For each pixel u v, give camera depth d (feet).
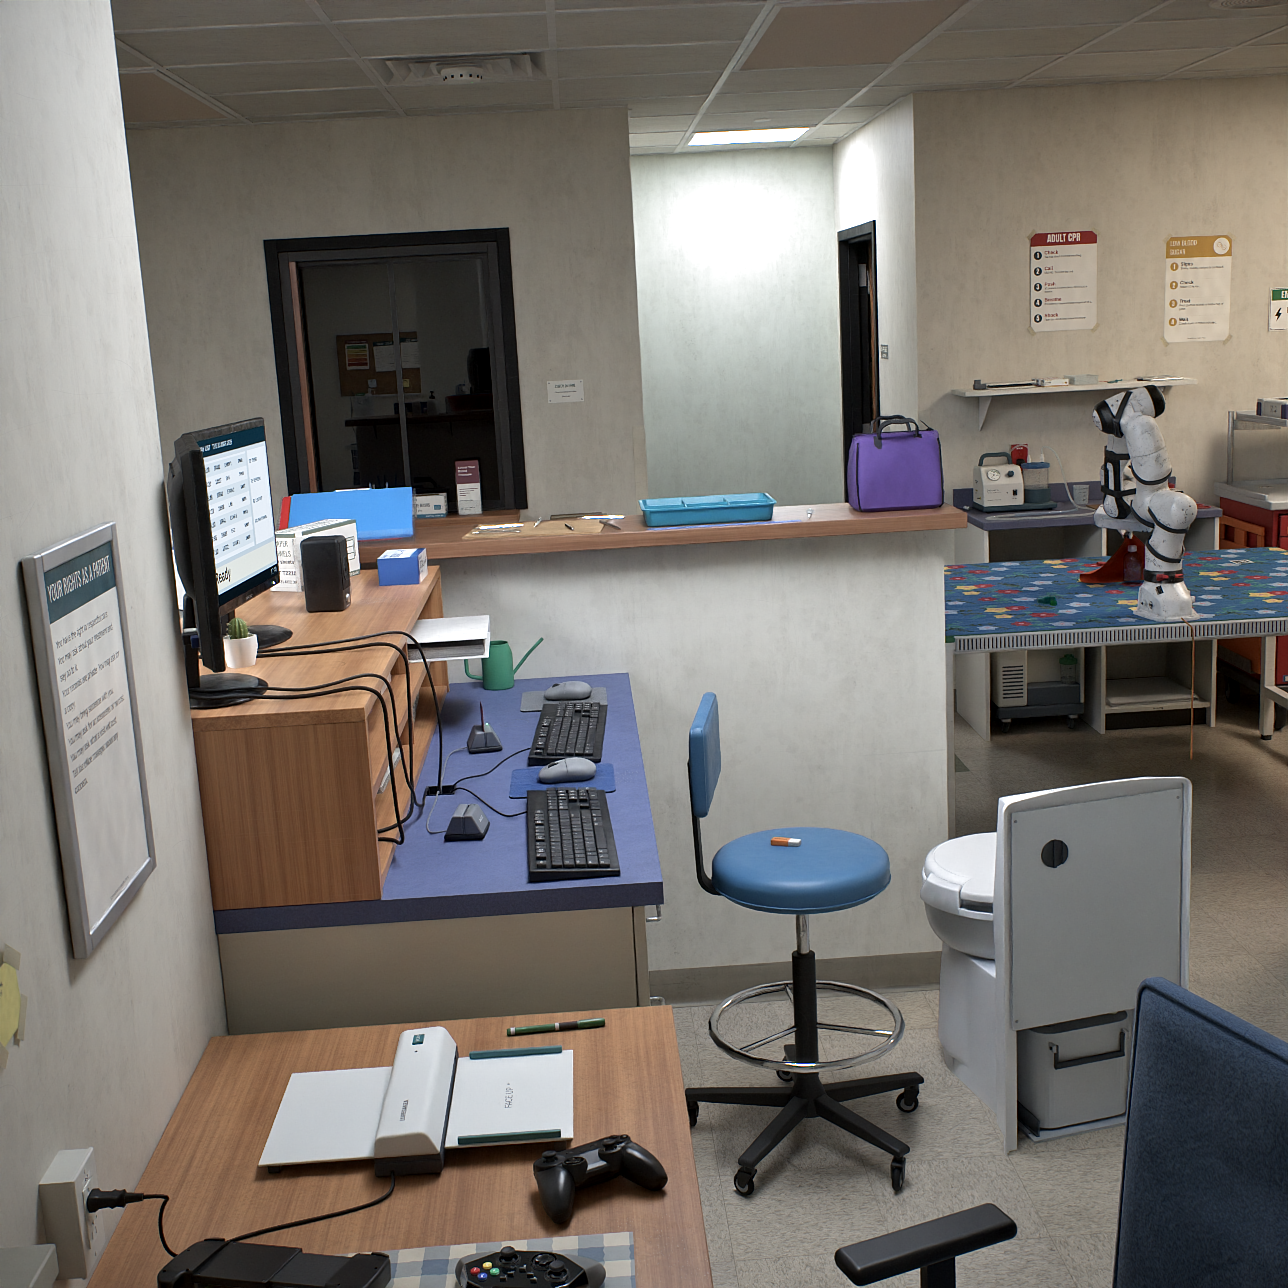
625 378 21.535
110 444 6.747
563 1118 6.661
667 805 13.170
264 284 21.057
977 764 20.058
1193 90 21.153
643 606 12.827
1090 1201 10.287
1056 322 21.662
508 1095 6.884
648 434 28.233
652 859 8.453
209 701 8.022
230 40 14.834
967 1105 11.594
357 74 17.189
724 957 13.462
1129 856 10.752
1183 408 21.994
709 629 12.892
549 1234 5.960
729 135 24.870
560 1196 6.015
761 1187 10.655
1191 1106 5.869
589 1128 6.724
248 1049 7.639
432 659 11.091
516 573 12.723
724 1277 9.684
